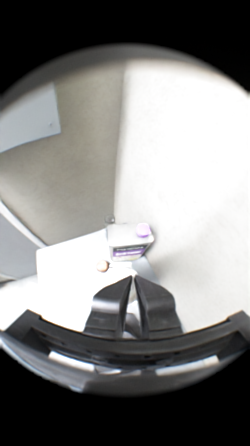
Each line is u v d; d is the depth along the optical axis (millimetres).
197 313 183
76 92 154
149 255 386
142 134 213
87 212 589
